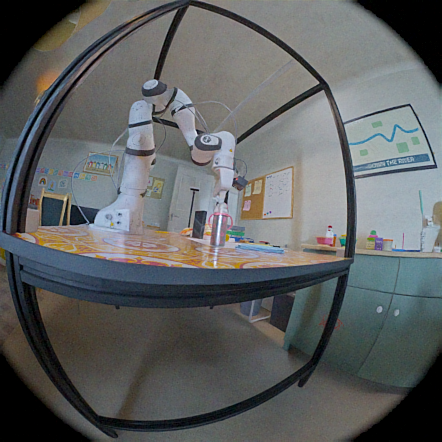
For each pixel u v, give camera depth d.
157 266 0.165
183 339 0.887
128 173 0.505
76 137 2.247
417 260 0.279
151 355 0.642
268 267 0.245
